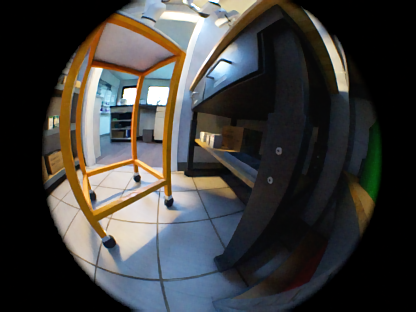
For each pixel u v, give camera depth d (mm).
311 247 187
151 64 409
